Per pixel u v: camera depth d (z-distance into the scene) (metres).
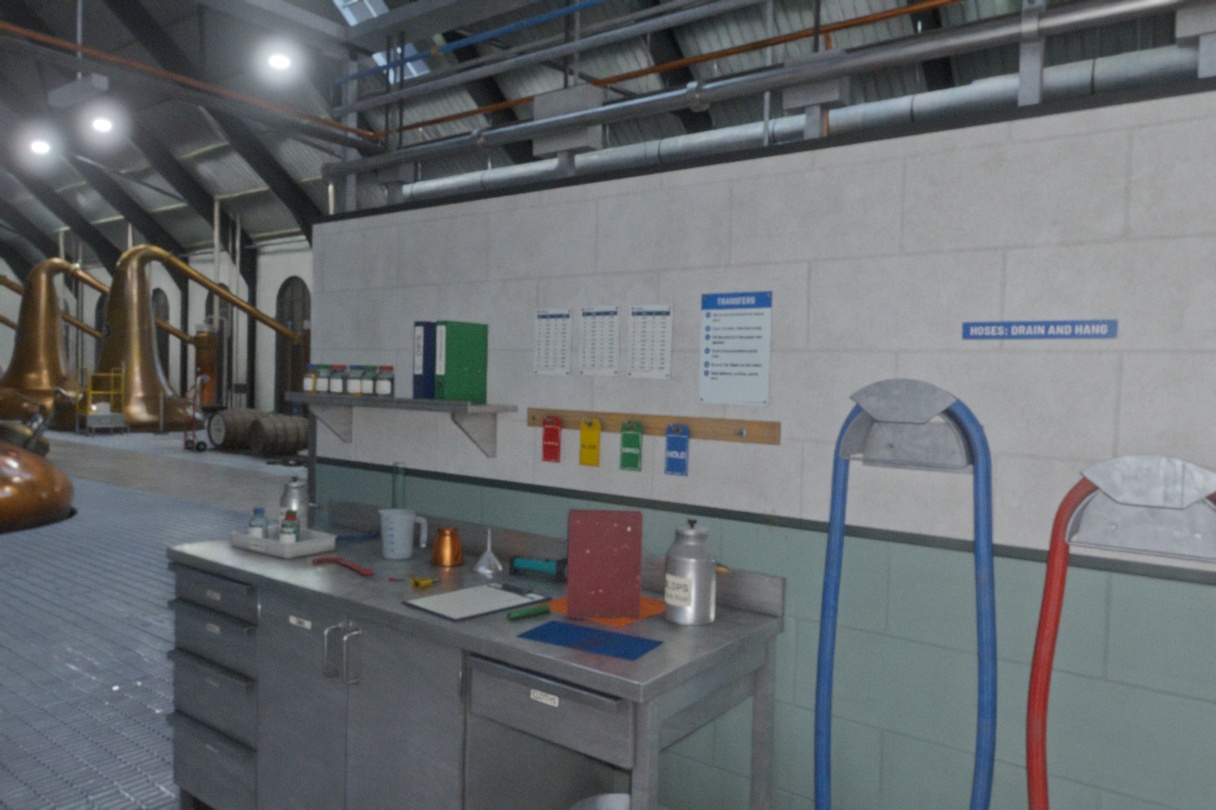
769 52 2.386
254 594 2.522
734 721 2.256
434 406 2.627
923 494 1.955
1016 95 10.432
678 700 1.797
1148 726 1.695
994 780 1.869
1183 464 1.528
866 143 2.026
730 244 2.248
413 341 3.015
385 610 2.120
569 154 2.661
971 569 1.893
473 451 2.838
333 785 2.297
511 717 1.896
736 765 2.254
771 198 2.176
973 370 1.886
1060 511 1.694
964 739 1.906
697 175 2.307
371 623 2.192
